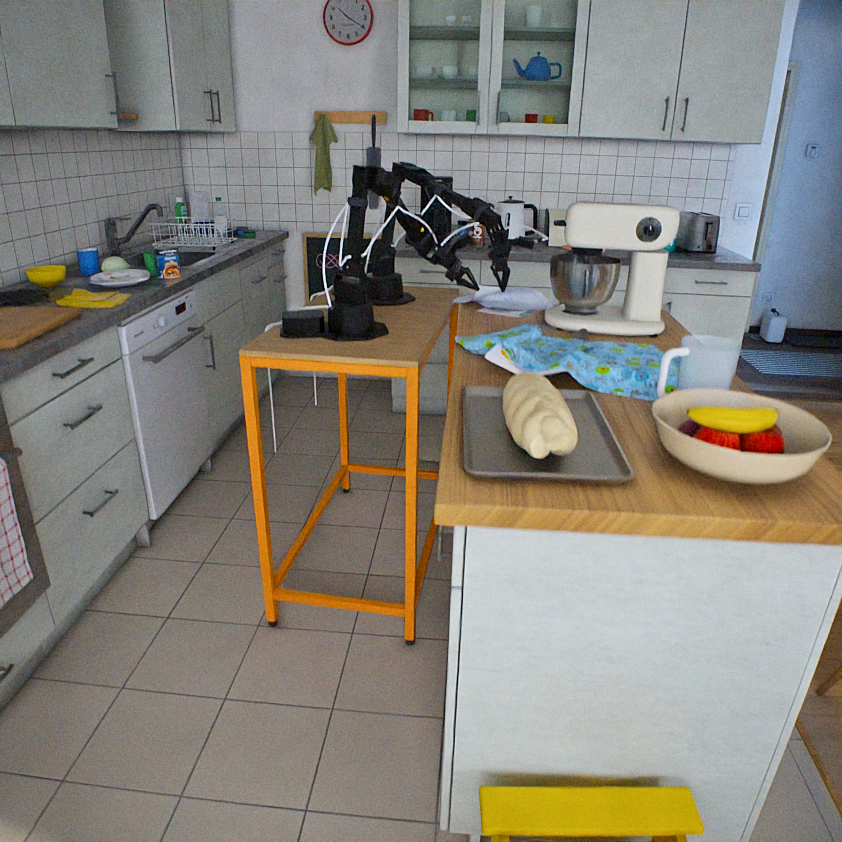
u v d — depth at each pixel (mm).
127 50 2778
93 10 2169
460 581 1038
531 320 1954
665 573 998
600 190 3552
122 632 1974
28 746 1578
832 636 2000
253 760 1572
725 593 1004
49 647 1880
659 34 2935
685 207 3547
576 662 1083
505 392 1272
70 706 1702
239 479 2891
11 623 1583
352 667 1869
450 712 1155
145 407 2258
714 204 3527
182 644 1936
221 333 2953
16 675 1733
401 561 2351
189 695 1755
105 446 2034
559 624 1054
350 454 3142
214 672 1836
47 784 1484
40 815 1410
